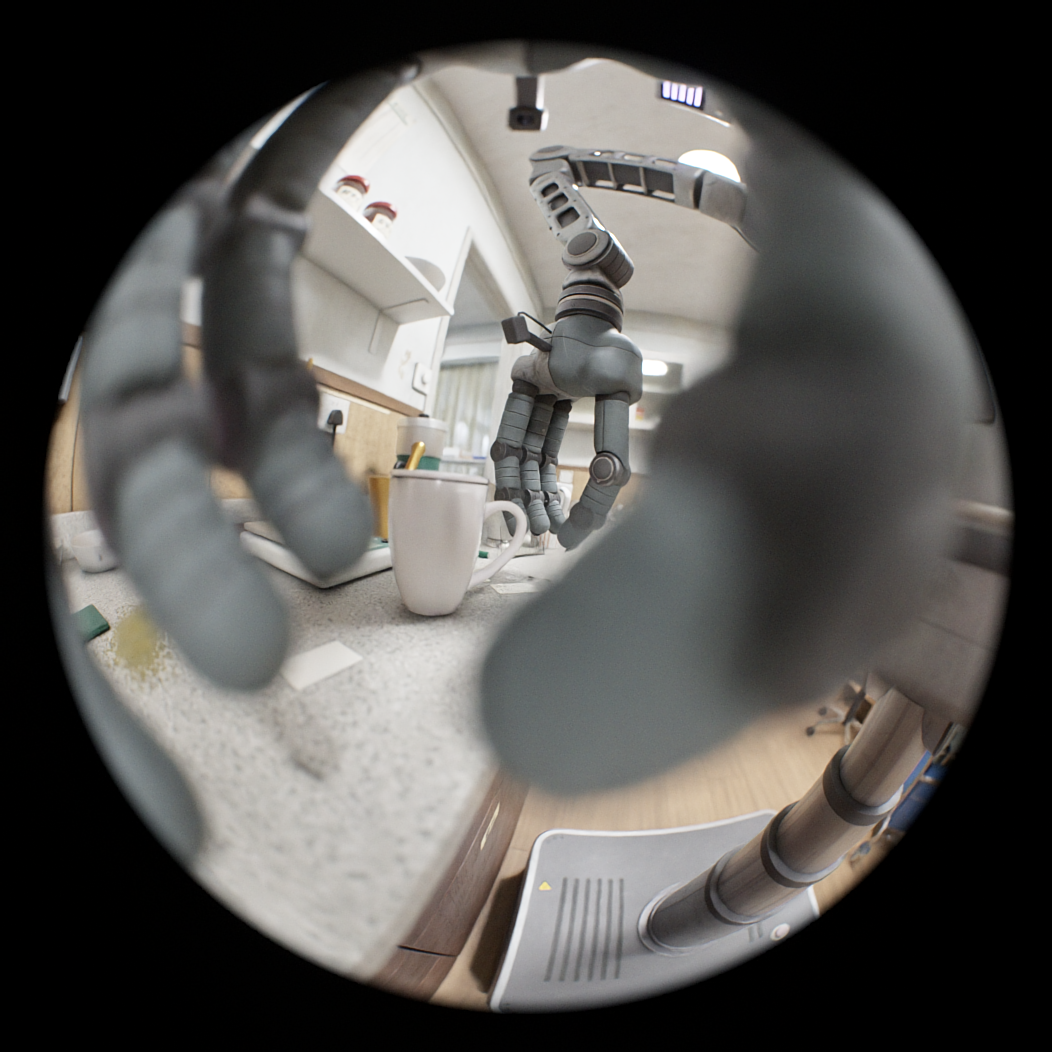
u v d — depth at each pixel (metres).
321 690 0.117
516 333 0.233
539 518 0.358
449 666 0.169
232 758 0.050
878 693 0.102
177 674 0.067
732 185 0.164
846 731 0.583
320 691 0.116
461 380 2.537
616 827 0.579
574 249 0.263
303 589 0.232
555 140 0.512
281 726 0.082
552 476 0.396
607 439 0.285
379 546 0.327
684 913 0.105
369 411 0.683
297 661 0.131
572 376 0.281
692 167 0.181
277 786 0.052
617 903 0.204
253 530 0.270
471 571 0.249
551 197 0.283
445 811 0.070
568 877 0.283
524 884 0.268
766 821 0.297
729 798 0.595
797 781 0.533
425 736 0.108
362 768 0.079
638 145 0.453
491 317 2.175
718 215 0.239
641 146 0.455
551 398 0.348
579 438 2.197
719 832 0.324
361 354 0.602
